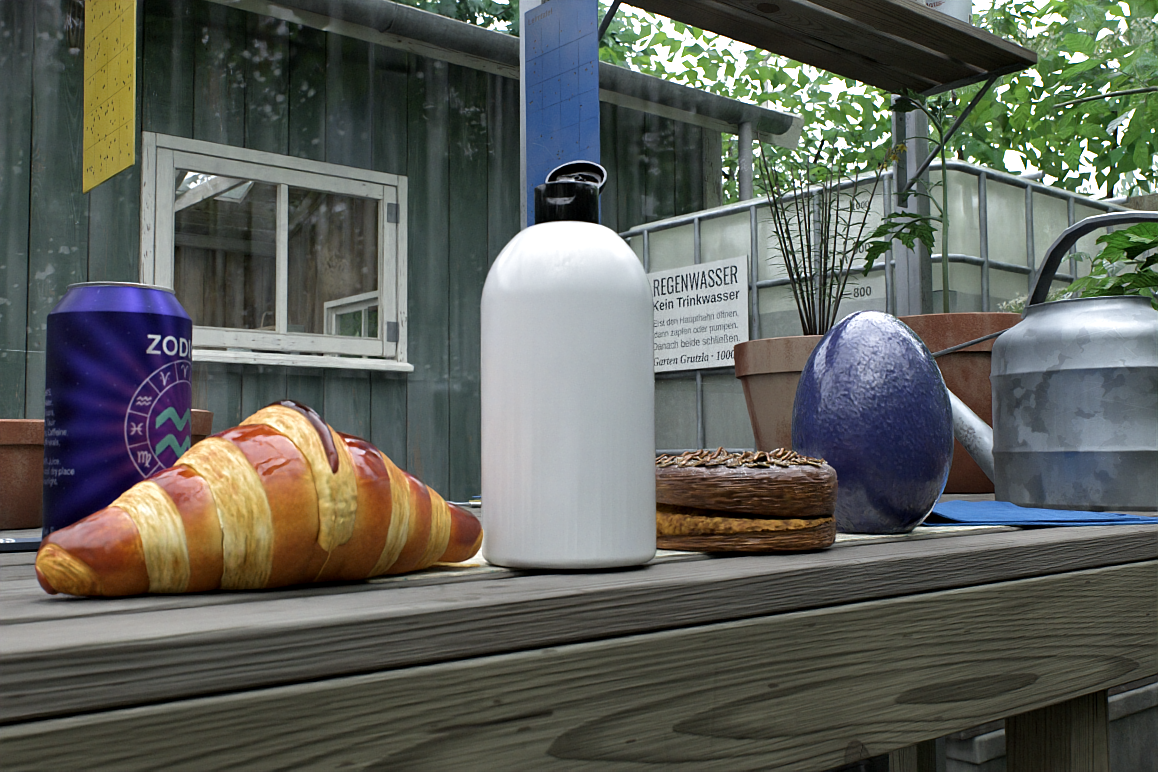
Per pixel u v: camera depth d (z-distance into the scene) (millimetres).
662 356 2807
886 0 1258
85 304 476
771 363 1147
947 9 1446
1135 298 904
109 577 367
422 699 348
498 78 3723
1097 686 618
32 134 2798
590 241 460
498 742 365
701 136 4325
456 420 3545
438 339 3519
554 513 443
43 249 2798
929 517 708
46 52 2828
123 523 371
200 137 3068
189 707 303
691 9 1277
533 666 376
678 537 529
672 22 6293
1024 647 572
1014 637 567
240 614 340
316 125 3291
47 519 476
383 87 3441
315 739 325
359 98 3386
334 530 383
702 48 5460
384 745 339
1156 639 666
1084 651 611
